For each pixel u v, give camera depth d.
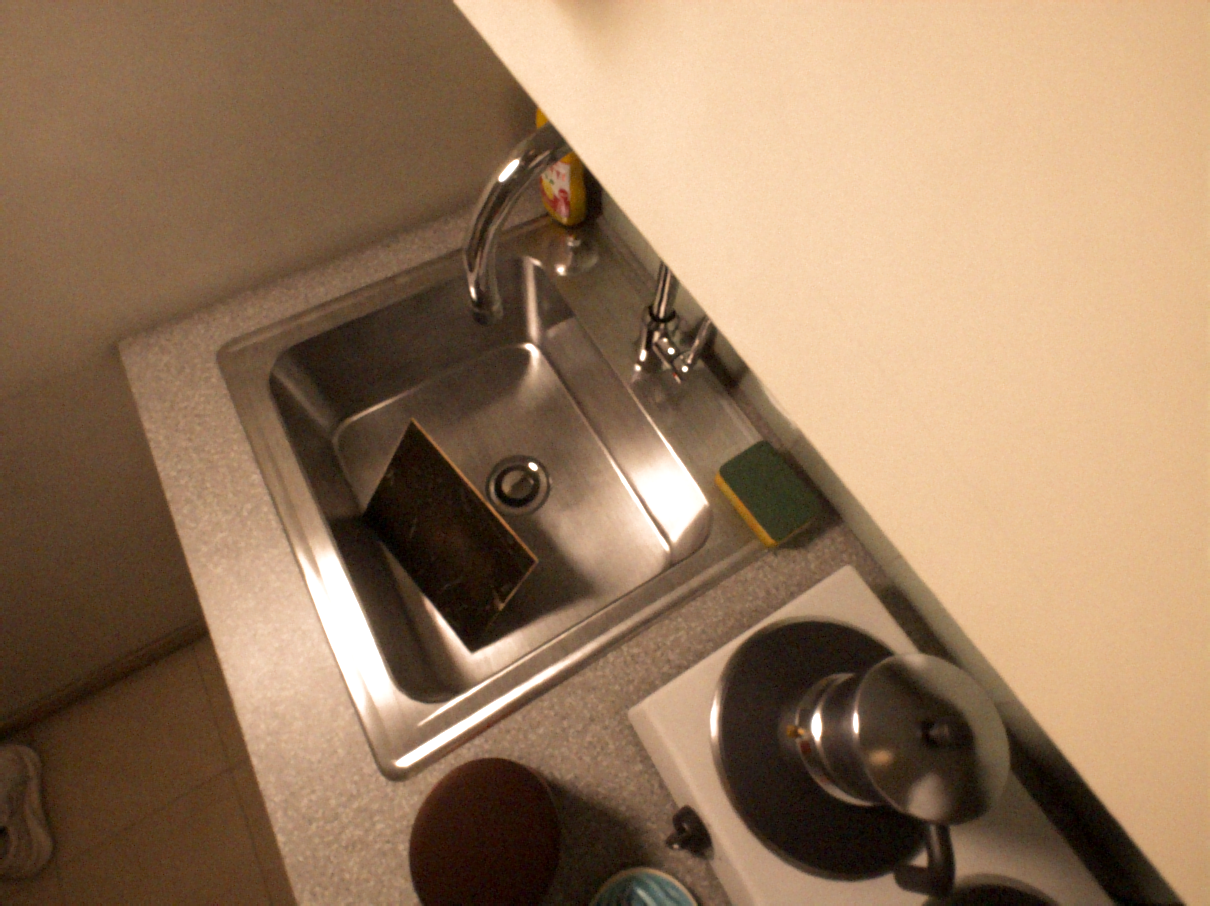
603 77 0.112
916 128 0.063
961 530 0.084
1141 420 0.057
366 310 0.757
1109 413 0.059
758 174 0.087
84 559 1.005
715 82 0.087
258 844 1.259
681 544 0.768
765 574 0.636
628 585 0.795
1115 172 0.050
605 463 0.868
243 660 0.579
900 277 0.074
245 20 0.543
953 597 0.092
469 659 0.747
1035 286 0.060
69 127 0.538
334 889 0.506
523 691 0.574
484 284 0.466
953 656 0.605
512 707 0.568
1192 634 0.062
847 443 0.098
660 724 0.507
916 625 0.620
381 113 0.674
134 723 1.345
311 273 0.781
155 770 1.308
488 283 0.467
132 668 1.368
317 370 0.785
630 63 0.102
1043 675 0.083
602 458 0.872
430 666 0.737
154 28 0.515
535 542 0.814
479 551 0.707
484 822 0.439
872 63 0.064
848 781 0.398
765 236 0.092
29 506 0.855
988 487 0.077
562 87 0.127
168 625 1.321
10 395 0.708
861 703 0.366
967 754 0.349
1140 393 0.056
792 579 0.635
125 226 0.627
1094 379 0.059
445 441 0.873
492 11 0.140
